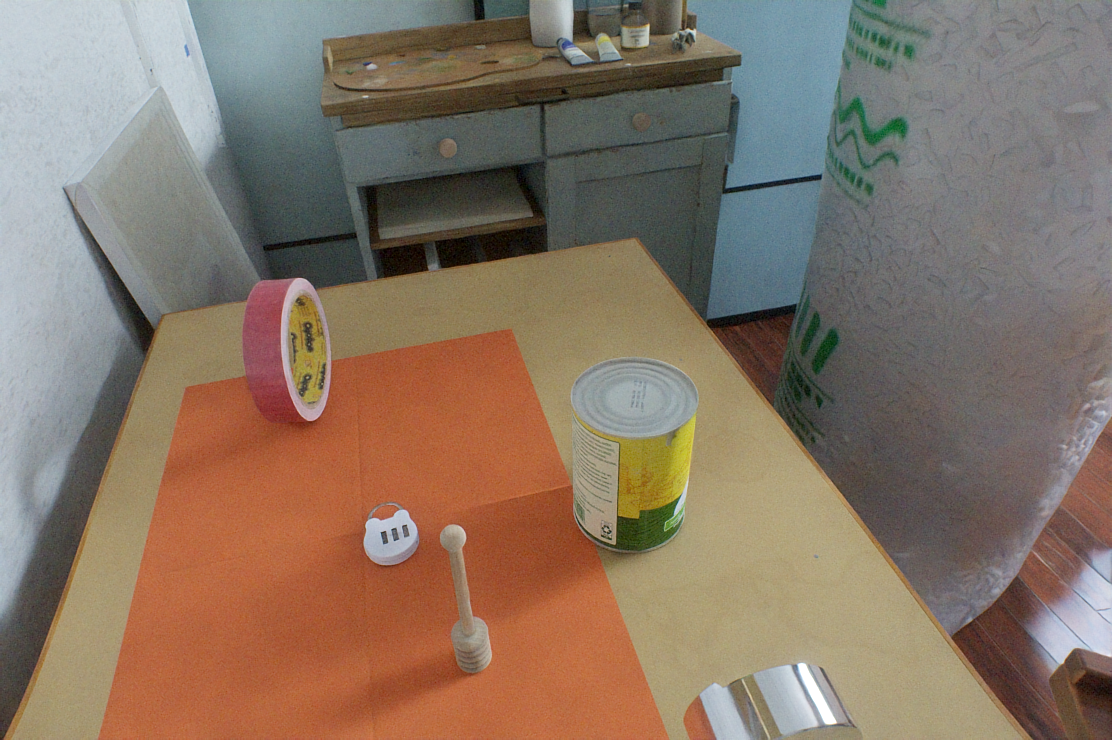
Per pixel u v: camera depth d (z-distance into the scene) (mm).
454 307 691
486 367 607
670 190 1277
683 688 370
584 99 1145
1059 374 848
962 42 732
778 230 1748
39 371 554
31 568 496
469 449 526
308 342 589
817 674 303
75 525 567
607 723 357
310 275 1619
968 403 910
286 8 1288
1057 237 754
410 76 1134
